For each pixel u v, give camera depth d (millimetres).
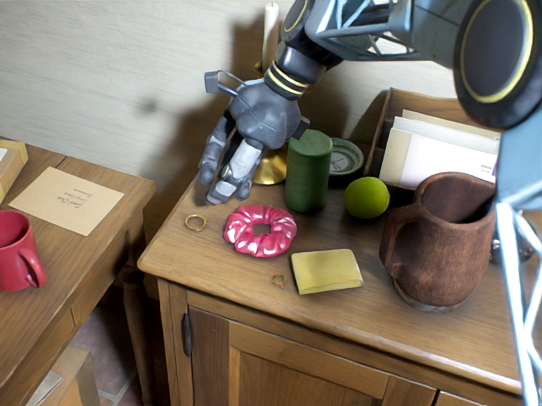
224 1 1200
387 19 743
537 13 458
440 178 942
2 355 998
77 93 1476
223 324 1104
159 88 1384
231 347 1143
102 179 1271
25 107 1565
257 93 967
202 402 1296
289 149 1065
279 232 1067
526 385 464
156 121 1446
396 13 663
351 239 1091
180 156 1488
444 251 902
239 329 1096
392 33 674
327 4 843
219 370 1200
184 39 1283
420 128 1121
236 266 1042
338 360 1055
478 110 512
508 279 487
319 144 1067
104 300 1960
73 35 1375
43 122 1577
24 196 1230
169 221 1104
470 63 519
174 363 1239
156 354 1887
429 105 1141
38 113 1563
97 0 1297
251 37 1228
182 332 1163
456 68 541
